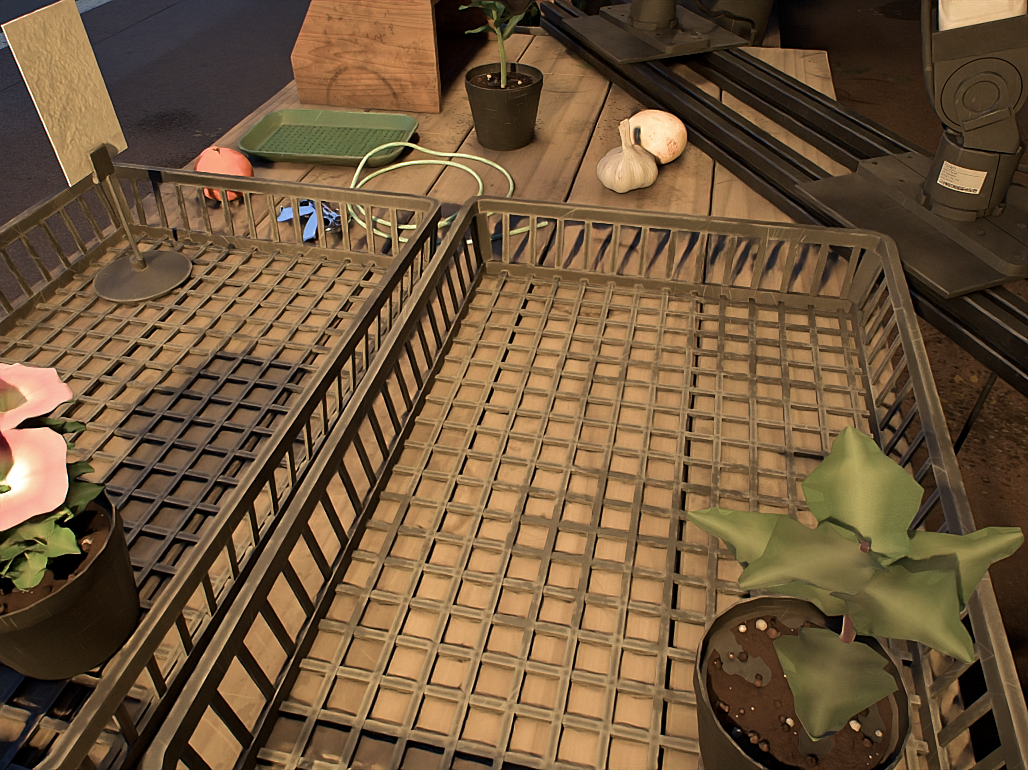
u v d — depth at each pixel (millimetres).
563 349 611
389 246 748
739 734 313
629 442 538
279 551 388
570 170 862
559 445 535
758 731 315
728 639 347
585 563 456
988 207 644
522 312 651
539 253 729
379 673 405
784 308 648
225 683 407
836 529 264
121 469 526
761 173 807
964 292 593
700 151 895
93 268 723
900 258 625
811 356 605
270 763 375
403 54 953
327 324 642
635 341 618
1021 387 564
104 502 412
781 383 578
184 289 686
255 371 604
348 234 707
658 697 393
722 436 540
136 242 750
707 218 633
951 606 246
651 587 448
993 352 580
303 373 605
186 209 808
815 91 920
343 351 511
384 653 414
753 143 812
